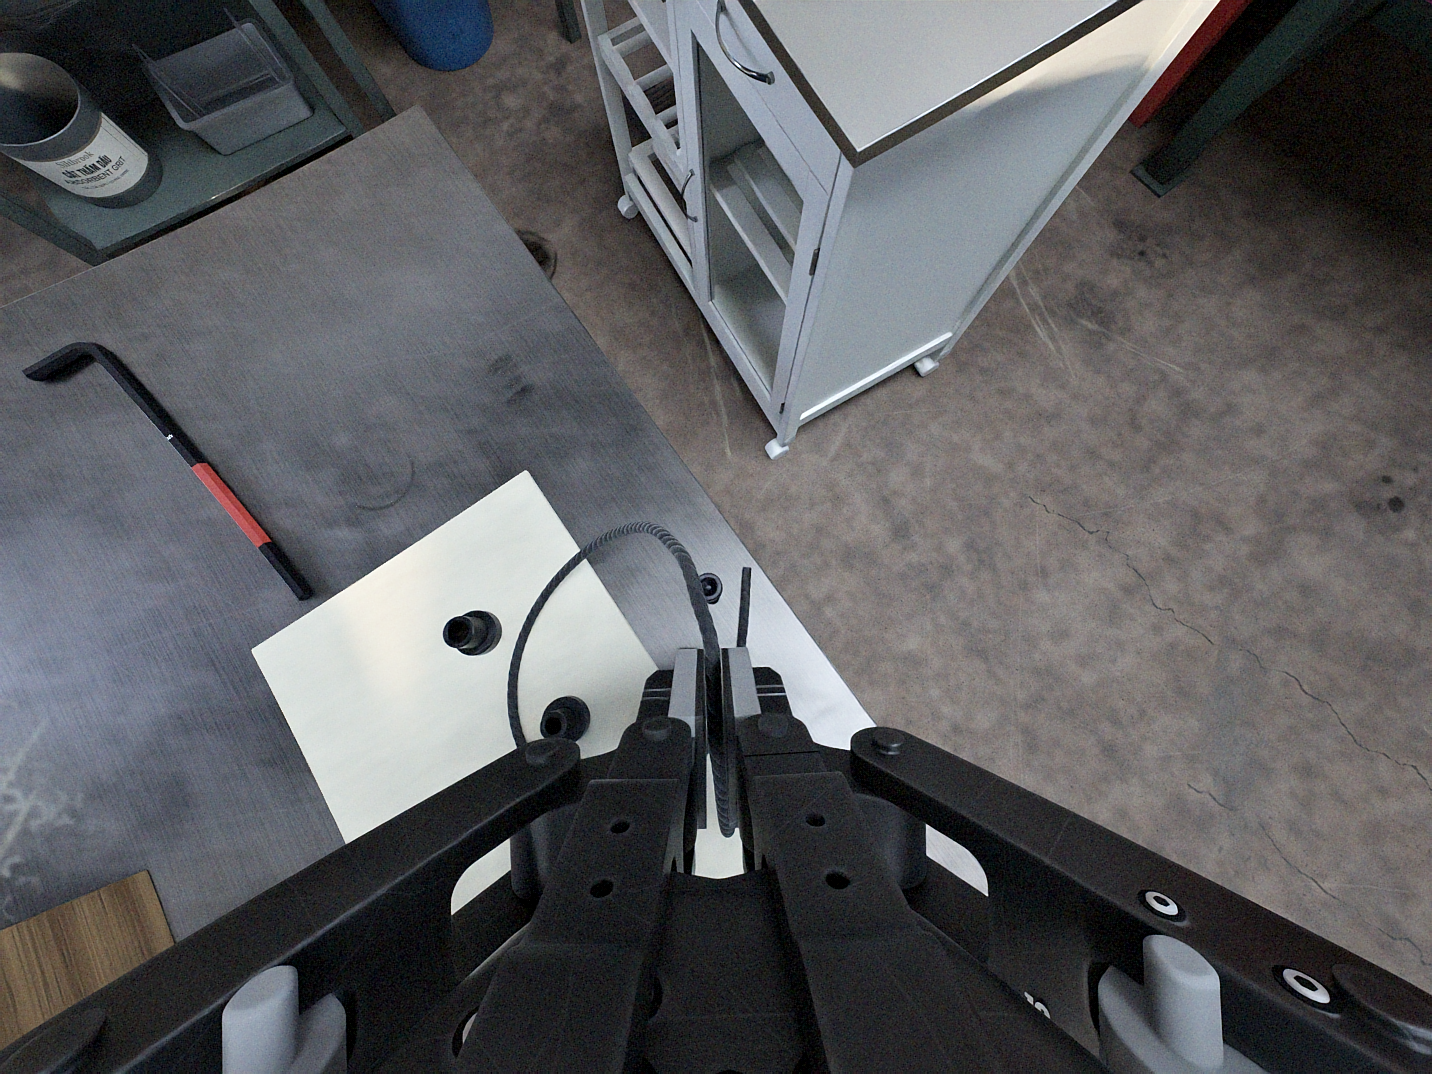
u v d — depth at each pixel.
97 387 0.277
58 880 0.231
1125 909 0.064
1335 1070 0.055
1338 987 0.057
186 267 0.290
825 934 0.054
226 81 1.211
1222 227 1.192
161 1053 0.056
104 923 0.212
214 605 0.252
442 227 0.292
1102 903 0.066
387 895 0.070
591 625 0.241
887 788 0.088
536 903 0.091
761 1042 0.052
